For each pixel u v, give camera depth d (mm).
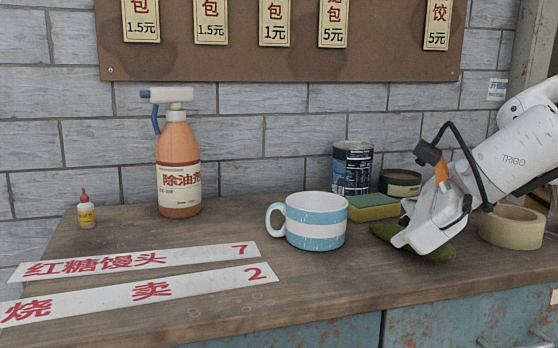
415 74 971
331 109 947
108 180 847
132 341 455
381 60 938
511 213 738
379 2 901
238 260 619
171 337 467
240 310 498
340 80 922
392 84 975
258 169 934
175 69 817
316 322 533
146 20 773
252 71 861
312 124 943
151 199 882
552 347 618
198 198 788
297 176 966
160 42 797
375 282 566
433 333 598
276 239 692
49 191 821
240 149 910
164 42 799
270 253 643
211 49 827
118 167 846
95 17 755
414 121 1018
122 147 839
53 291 530
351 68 922
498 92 1066
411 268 606
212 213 802
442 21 947
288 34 854
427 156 588
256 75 865
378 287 554
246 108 890
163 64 809
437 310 588
